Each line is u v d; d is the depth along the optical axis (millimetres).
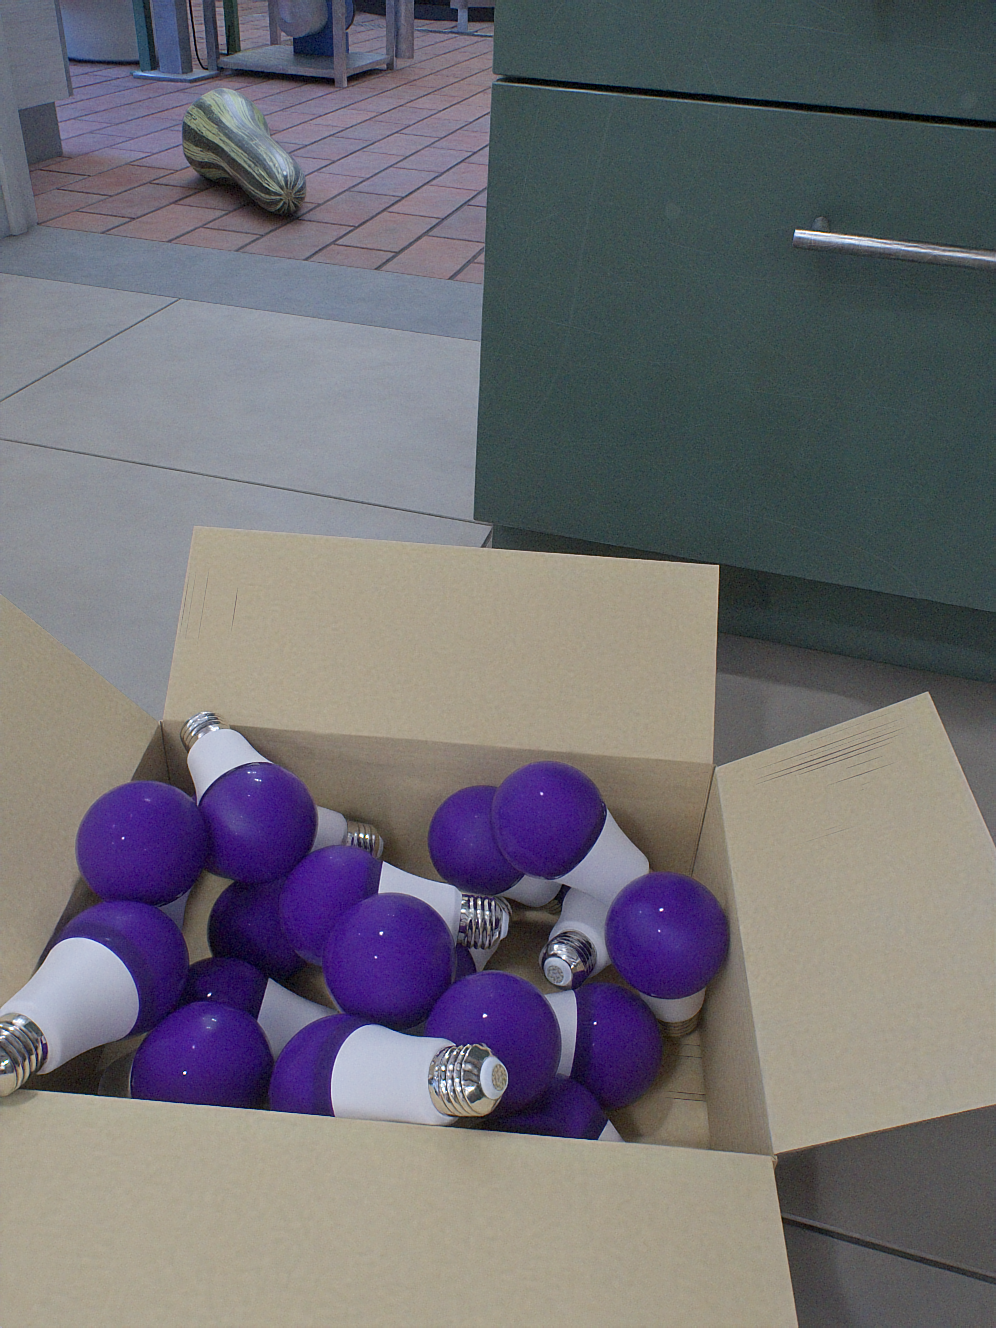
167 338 1421
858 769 548
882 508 747
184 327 1459
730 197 667
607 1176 404
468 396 1310
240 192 2087
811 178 650
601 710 610
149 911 482
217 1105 451
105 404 1239
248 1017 480
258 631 623
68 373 1308
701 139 654
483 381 775
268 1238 379
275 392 1291
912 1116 403
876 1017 440
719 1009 539
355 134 2615
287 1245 377
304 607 626
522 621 624
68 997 438
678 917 509
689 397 741
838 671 877
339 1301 363
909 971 448
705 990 579
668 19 625
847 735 570
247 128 1998
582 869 546
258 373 1338
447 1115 417
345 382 1328
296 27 3271
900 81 611
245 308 1534
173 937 480
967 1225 512
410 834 647
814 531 769
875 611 866
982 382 686
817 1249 499
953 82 605
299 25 3266
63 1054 431
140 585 931
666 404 748
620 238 697
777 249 676
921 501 737
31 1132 407
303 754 618
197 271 1665
